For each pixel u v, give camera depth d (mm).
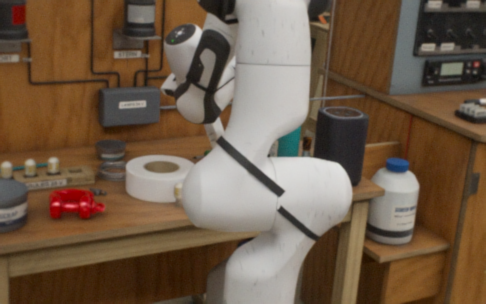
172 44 1529
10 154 1862
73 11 1842
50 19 1821
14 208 1449
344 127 1756
